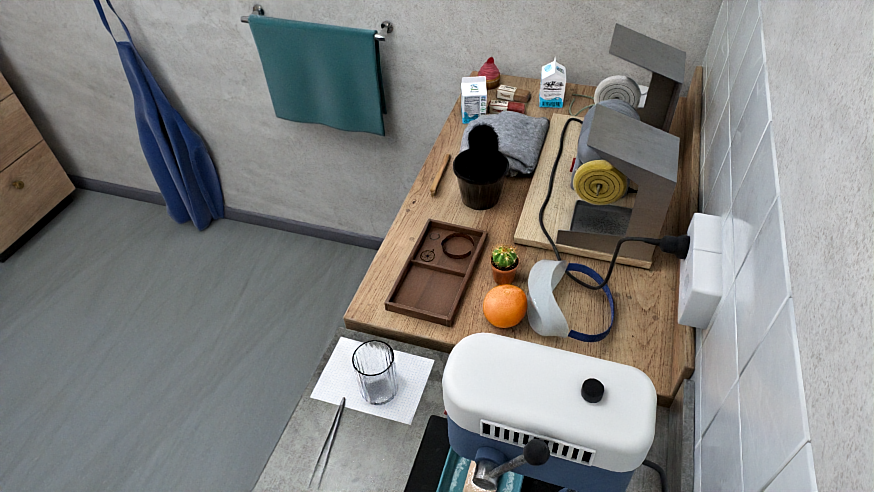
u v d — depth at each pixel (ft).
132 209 8.840
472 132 3.905
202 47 6.576
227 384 6.732
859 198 1.586
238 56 6.511
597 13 5.035
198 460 6.130
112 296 7.688
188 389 6.706
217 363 6.930
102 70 7.301
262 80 6.647
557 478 2.179
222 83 6.859
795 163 2.150
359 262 7.963
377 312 3.651
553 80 4.948
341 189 7.514
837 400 1.481
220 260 8.068
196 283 7.795
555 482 2.206
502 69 5.659
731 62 3.733
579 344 3.445
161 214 8.746
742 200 2.735
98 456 6.204
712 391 2.588
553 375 2.044
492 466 2.129
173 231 8.489
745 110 3.061
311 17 5.891
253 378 6.774
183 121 7.259
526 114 5.077
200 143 7.489
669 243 3.112
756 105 2.854
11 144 7.766
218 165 7.904
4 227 7.894
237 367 6.883
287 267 7.941
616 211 4.074
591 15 5.061
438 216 4.231
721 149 3.462
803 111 2.186
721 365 2.527
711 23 4.830
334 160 7.188
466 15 5.391
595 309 3.617
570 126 4.813
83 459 6.188
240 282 7.783
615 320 3.556
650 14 4.916
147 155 7.774
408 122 6.442
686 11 4.821
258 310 7.451
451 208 4.286
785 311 1.912
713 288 2.765
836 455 1.434
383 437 3.087
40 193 8.285
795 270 1.931
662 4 4.836
